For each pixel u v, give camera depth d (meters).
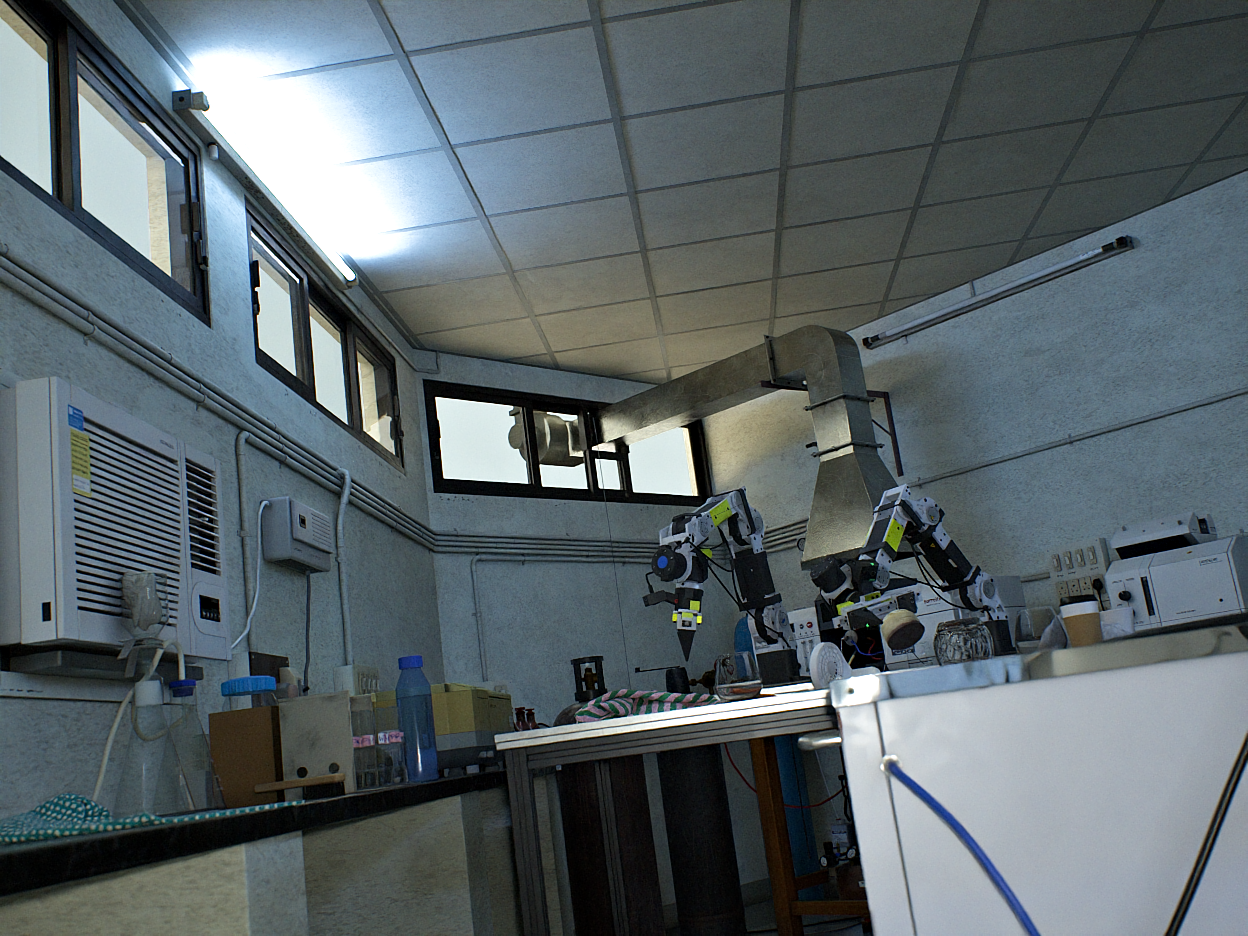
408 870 2.698
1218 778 1.202
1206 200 4.633
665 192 4.066
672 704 2.526
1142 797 1.210
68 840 1.198
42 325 2.226
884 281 5.190
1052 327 5.051
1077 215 4.748
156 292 2.734
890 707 1.266
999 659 1.253
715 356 5.906
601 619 5.580
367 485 4.211
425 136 3.502
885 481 4.873
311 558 3.274
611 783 2.921
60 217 2.351
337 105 3.281
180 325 2.839
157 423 2.640
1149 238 4.782
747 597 2.873
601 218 4.199
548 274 4.624
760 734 1.944
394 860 2.705
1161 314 4.731
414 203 3.903
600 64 3.252
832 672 2.471
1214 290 4.593
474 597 5.109
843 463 4.862
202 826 1.362
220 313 3.097
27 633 1.923
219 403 2.956
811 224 4.487
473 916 2.677
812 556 4.859
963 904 1.218
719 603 6.153
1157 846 1.199
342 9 2.877
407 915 2.678
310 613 3.436
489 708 3.158
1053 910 1.203
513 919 3.823
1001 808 1.229
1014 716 1.244
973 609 2.753
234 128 3.325
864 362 5.716
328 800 1.782
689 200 4.151
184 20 2.839
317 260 3.941
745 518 2.832
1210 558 3.919
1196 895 1.185
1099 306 4.911
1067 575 4.877
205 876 1.534
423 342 5.171
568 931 3.902
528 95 3.359
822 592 2.597
